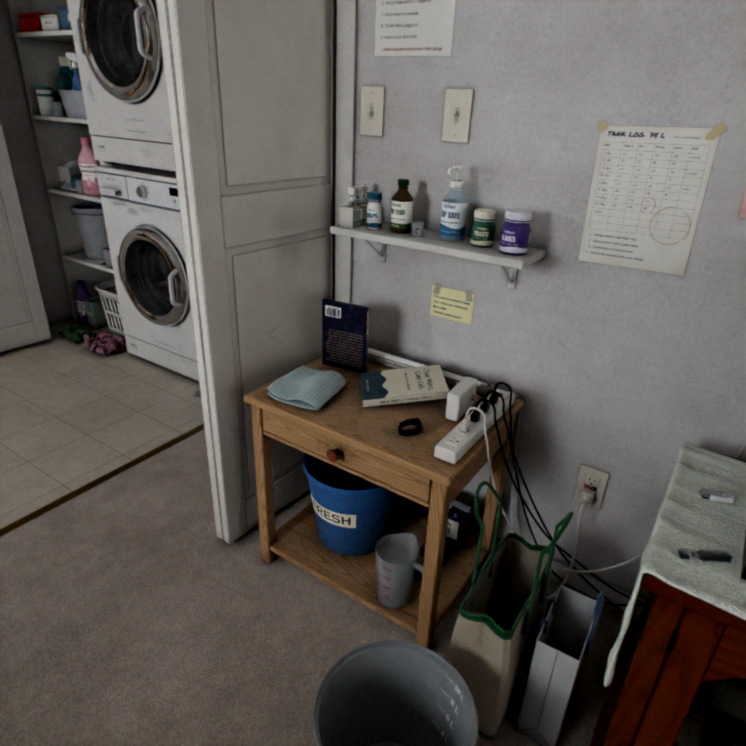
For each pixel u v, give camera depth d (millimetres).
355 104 1440
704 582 823
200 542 1694
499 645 1070
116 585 1534
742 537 914
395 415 1334
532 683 1140
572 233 1250
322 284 1653
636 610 1481
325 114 1462
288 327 1592
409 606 1421
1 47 2651
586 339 1315
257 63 1255
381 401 1357
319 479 1647
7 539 1675
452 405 1302
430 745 1130
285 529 1658
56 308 3210
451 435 1203
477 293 1432
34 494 1864
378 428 1278
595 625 1076
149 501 1855
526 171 1259
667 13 1022
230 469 1576
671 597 826
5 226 2668
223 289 1367
